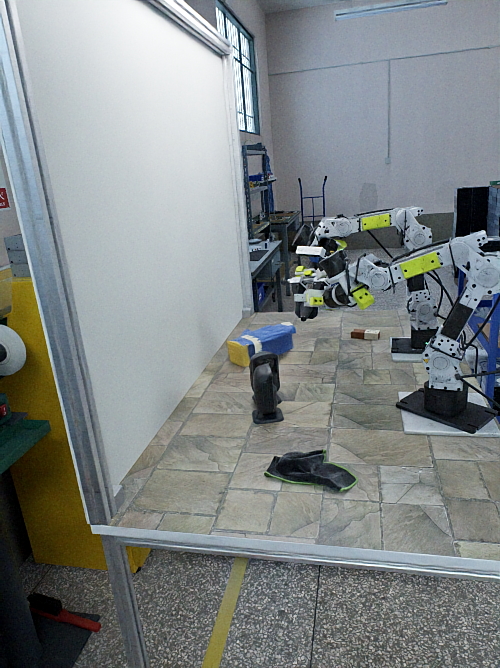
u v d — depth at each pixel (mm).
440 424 1185
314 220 7731
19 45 715
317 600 1616
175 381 1408
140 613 1624
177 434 1264
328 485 997
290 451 1147
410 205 7369
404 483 1001
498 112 6748
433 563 823
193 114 1579
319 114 7219
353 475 1036
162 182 1327
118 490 999
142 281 1201
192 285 1556
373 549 840
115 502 984
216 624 1560
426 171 7173
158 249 1298
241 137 5500
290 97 7224
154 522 951
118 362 1080
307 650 1453
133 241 1156
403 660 1401
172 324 1389
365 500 961
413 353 1616
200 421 1319
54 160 860
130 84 1147
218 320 1835
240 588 1687
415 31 6640
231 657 1452
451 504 931
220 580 1727
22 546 1881
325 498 977
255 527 915
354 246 7731
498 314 2148
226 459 1137
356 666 1395
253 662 1431
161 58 1328
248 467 1099
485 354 2860
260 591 1668
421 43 6670
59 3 878
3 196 1801
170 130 1386
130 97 1147
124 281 1110
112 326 1055
